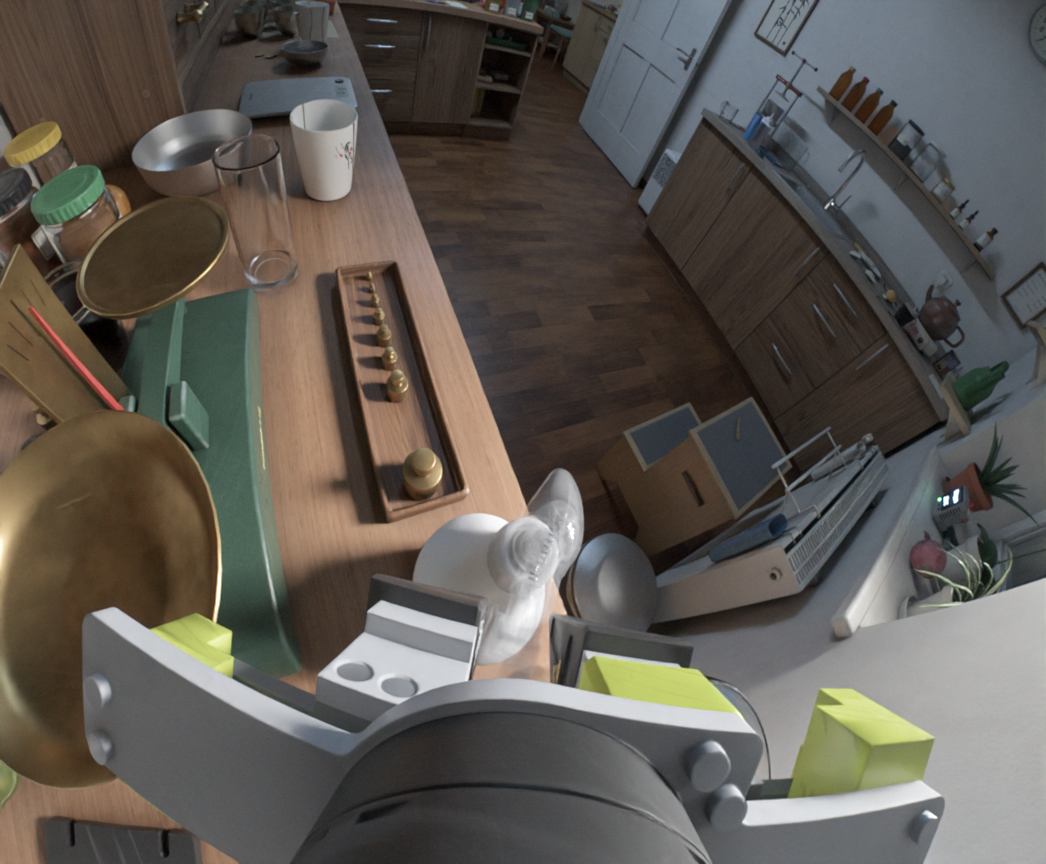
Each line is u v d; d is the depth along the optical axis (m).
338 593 0.265
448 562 0.214
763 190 1.553
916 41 0.902
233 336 0.278
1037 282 0.770
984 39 0.635
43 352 0.120
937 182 1.071
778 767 0.289
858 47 1.157
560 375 1.636
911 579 0.501
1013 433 0.581
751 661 0.552
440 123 2.301
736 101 1.912
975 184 0.914
